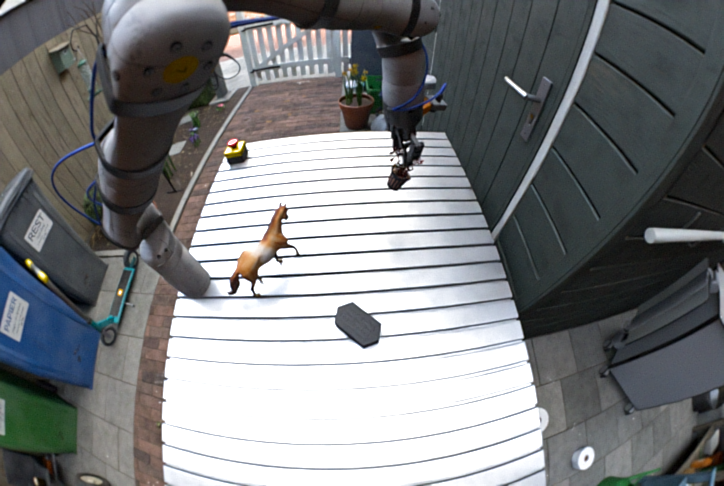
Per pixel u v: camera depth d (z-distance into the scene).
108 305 1.244
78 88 1.053
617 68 0.261
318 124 2.235
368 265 0.650
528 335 1.102
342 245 0.681
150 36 0.077
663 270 0.602
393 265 0.650
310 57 2.649
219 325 0.557
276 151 0.904
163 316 1.250
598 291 0.656
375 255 0.666
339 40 2.476
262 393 0.480
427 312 0.585
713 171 0.173
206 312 0.573
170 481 0.331
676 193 0.246
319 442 0.440
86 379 0.886
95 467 0.621
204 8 0.087
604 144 0.349
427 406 0.472
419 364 0.521
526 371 0.498
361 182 0.807
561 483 0.738
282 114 2.374
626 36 0.193
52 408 0.578
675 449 0.549
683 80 0.121
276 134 2.162
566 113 0.438
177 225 1.614
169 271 0.475
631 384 0.828
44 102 0.721
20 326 0.461
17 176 0.525
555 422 0.941
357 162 0.860
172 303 1.295
